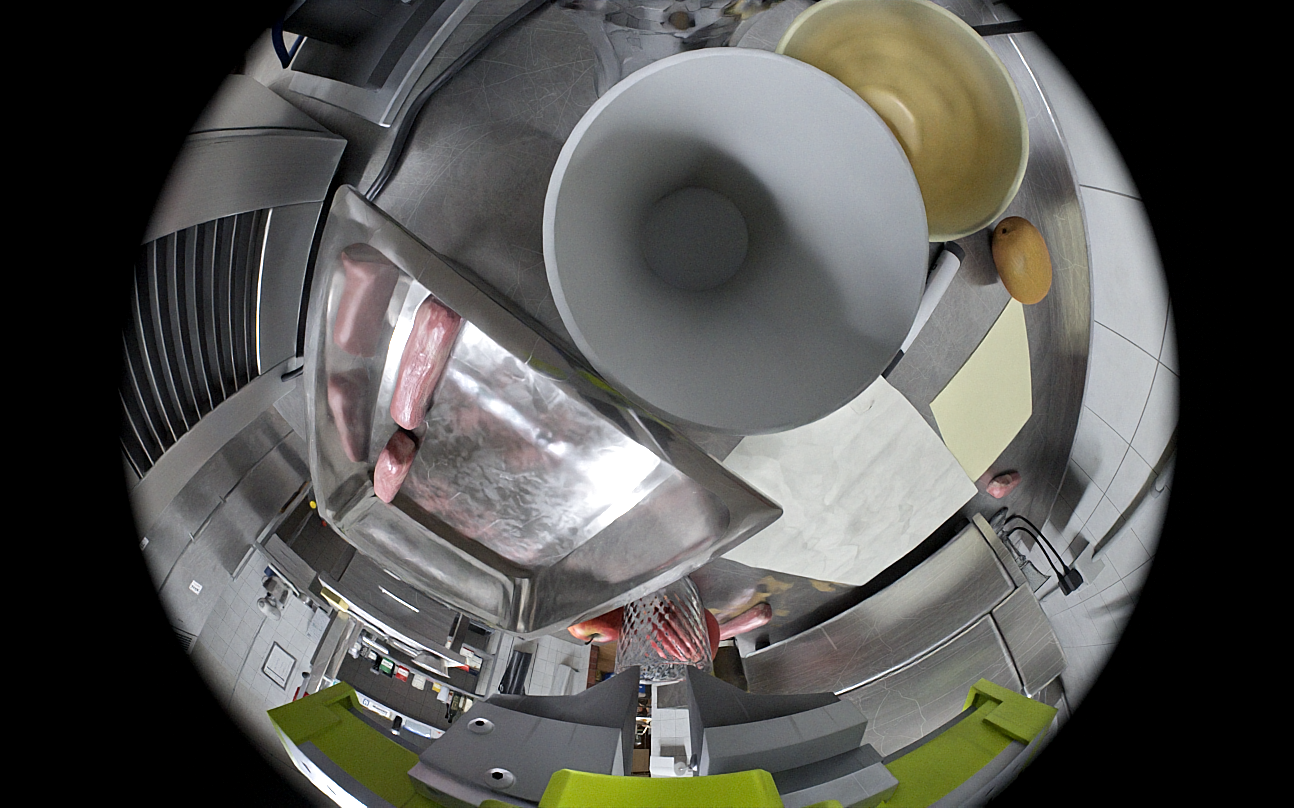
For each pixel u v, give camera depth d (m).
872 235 0.060
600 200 0.066
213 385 0.070
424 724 0.954
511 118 0.111
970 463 0.224
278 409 0.204
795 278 0.100
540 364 0.109
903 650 0.228
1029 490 0.279
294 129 0.050
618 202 0.081
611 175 0.063
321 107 0.073
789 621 0.377
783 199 0.091
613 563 0.214
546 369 0.110
